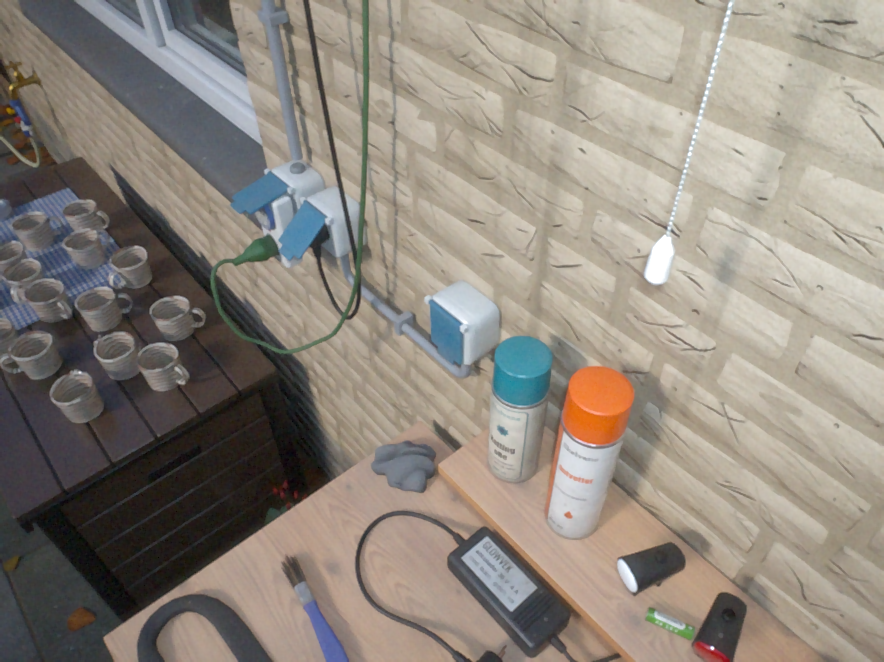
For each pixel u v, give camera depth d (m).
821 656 0.702
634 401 0.744
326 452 1.947
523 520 0.810
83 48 1.791
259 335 1.887
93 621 1.798
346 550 1.014
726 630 0.659
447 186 0.818
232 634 0.925
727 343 0.602
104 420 1.518
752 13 0.449
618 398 0.639
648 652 0.704
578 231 0.682
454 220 0.845
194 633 0.932
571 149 0.635
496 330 0.881
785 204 0.497
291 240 1.019
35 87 2.800
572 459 0.687
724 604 0.678
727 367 0.612
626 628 0.721
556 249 0.721
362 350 1.313
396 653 0.911
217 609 0.944
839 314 0.501
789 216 0.496
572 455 0.683
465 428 1.117
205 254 1.919
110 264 1.895
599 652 0.909
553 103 0.625
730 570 0.751
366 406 1.464
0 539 1.964
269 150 1.200
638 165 0.584
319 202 1.020
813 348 0.534
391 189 0.928
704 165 0.531
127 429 1.501
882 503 0.557
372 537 1.029
